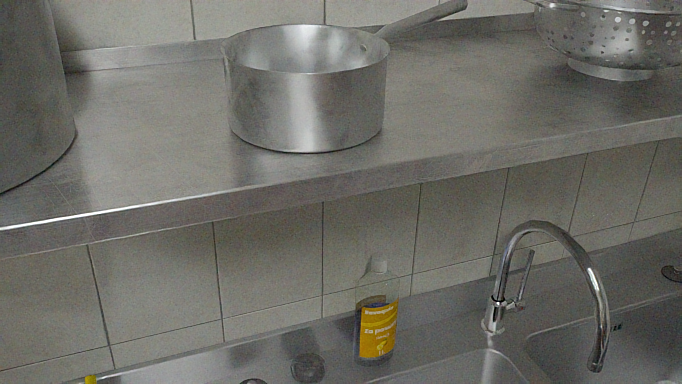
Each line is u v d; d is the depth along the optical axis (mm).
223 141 661
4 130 536
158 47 872
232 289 1134
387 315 1171
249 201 583
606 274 1515
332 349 1278
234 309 1158
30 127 562
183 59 893
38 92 566
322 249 1171
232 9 893
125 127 688
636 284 1491
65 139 621
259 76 603
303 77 593
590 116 744
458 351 1281
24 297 987
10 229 510
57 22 816
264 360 1222
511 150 677
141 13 850
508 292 1406
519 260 1398
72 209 534
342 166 616
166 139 663
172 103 754
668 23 944
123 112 726
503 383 1294
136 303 1071
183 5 865
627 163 1378
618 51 793
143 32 863
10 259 948
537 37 1051
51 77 588
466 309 1379
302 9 932
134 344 1111
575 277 1473
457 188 1223
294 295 1197
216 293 1125
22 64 540
